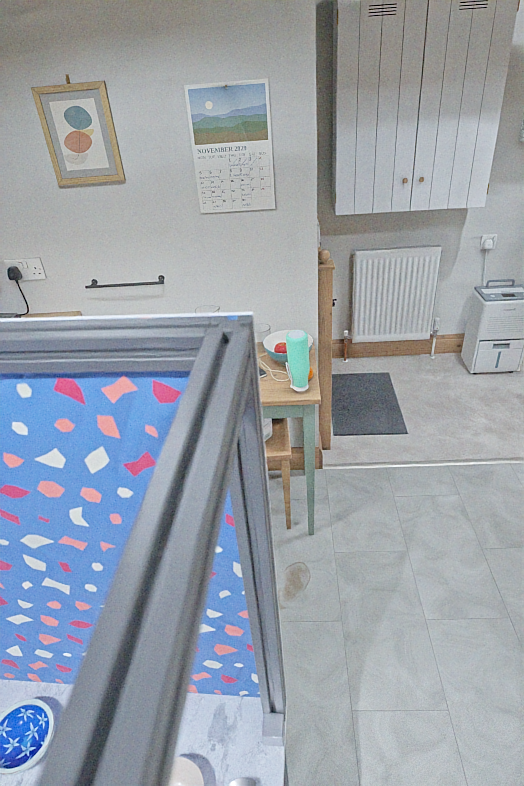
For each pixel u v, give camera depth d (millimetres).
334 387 3009
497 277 2977
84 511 663
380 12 2096
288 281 1908
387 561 1968
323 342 2190
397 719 1495
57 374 536
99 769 180
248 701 923
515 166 2625
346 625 1758
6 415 577
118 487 630
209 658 859
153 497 281
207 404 370
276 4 1425
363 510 2196
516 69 2377
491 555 1955
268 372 1828
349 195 2528
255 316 1996
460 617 1751
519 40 2311
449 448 2493
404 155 2413
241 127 1605
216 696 934
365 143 2389
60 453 605
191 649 234
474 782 1349
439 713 1500
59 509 665
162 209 1767
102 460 605
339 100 2289
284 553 2035
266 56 1498
